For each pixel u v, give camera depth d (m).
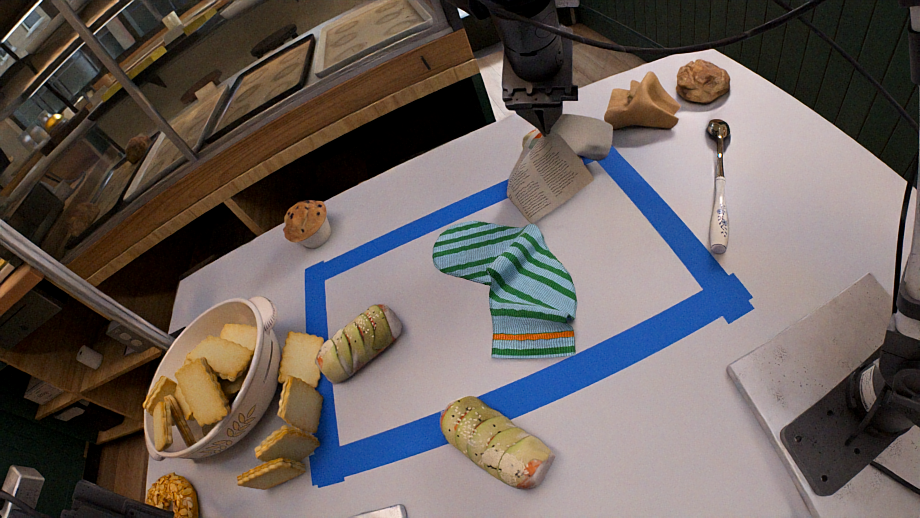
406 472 0.357
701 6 1.261
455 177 0.598
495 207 0.534
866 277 0.295
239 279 0.627
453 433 0.332
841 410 0.238
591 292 0.415
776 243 0.369
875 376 0.209
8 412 0.971
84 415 1.183
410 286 0.498
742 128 0.480
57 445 1.175
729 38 0.189
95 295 0.445
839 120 0.894
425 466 0.356
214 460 0.424
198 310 0.617
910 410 0.165
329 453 0.391
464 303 0.458
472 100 0.808
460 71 0.660
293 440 0.361
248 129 0.623
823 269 0.331
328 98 0.630
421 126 1.223
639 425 0.318
